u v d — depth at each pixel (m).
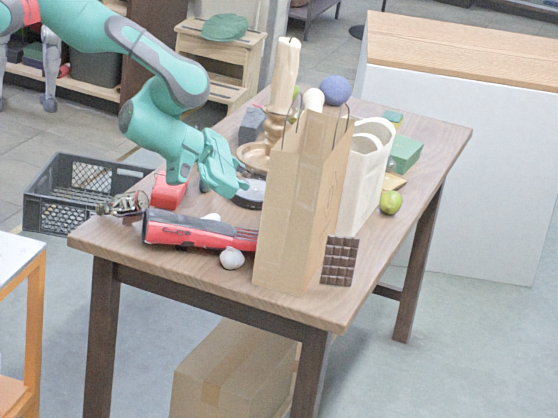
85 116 4.886
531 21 7.545
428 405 3.244
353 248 2.252
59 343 3.266
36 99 4.987
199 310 3.545
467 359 3.504
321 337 2.239
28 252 2.497
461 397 3.306
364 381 3.311
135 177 4.153
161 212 2.305
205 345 2.697
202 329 3.445
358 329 3.576
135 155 4.579
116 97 4.878
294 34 6.477
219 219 2.436
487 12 7.601
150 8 4.851
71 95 5.016
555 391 3.408
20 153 4.439
